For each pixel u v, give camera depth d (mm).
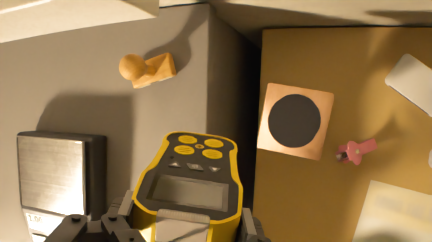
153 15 331
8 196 672
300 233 624
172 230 215
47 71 554
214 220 210
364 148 515
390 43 482
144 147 523
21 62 570
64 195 549
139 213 217
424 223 532
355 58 508
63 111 563
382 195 548
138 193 227
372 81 508
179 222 210
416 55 472
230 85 583
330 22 495
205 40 442
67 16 323
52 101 567
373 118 523
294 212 618
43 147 540
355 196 568
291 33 535
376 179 547
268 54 559
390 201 545
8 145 635
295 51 541
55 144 528
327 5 417
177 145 287
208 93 464
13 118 612
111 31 490
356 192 565
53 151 534
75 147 515
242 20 517
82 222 187
